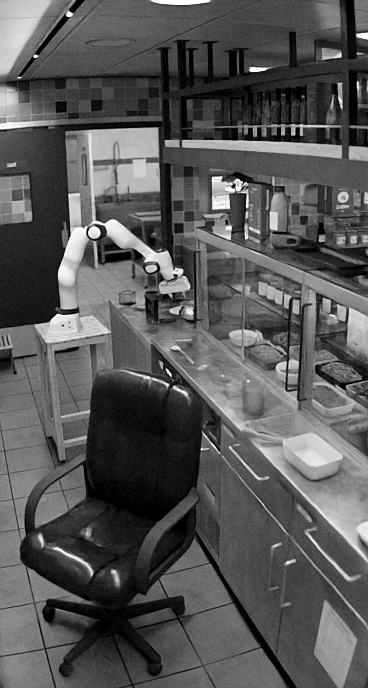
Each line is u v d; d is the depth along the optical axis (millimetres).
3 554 2859
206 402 2484
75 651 2159
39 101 4830
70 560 2036
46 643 2299
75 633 2363
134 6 2167
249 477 2128
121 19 2431
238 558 2337
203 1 2063
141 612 2392
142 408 2240
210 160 2935
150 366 3181
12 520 3138
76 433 4091
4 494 3377
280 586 1979
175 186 5512
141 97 5122
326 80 2585
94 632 2250
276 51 3497
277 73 2180
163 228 5687
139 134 9371
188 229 5697
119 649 2281
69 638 2334
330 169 1967
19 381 4961
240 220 2889
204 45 3297
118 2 2076
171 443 2188
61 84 4843
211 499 2557
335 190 3355
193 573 2738
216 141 2834
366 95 2229
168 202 5528
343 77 1790
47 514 3198
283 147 2245
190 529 2234
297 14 2296
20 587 2631
